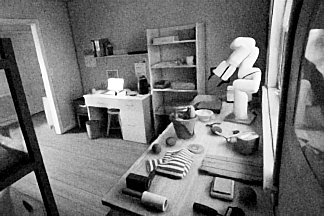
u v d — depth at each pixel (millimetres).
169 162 1090
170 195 932
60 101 3792
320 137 259
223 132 1455
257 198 859
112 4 3329
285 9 1558
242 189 847
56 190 2335
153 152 1294
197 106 1911
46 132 4008
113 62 3669
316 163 270
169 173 1046
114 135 3548
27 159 718
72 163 2848
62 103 3833
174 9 2870
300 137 341
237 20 2530
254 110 1778
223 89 2867
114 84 3577
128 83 3644
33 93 5165
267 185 700
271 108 1324
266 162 818
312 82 299
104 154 2983
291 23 545
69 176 2568
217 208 832
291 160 485
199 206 820
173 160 1091
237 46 1303
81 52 3978
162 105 3342
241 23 2519
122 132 3424
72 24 3877
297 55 378
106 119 4035
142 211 861
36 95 5239
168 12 2924
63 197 2214
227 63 1300
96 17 3560
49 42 3530
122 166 2652
